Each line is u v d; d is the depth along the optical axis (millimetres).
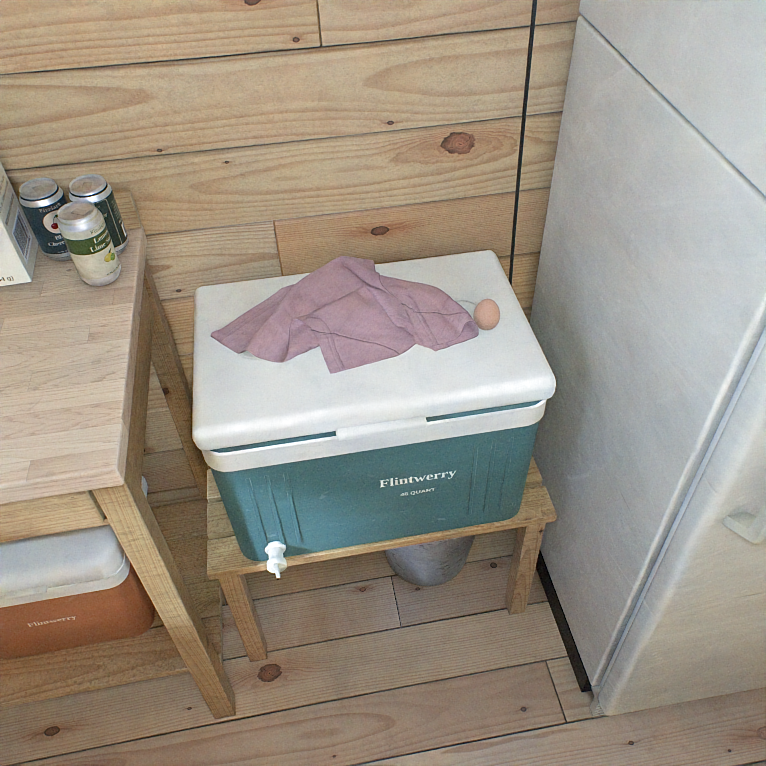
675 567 1034
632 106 964
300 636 1675
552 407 1458
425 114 1236
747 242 763
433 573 1692
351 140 1246
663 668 1287
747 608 1158
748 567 1052
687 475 968
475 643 1652
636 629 1203
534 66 1211
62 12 1037
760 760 1474
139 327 1205
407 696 1574
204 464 1676
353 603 1728
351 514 1273
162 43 1087
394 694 1578
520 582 1590
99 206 1127
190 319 1458
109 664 1481
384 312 1212
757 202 739
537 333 1484
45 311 1103
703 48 794
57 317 1093
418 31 1138
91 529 1353
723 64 763
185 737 1530
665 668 1289
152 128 1173
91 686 1452
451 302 1216
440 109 1234
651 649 1214
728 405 865
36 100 1114
